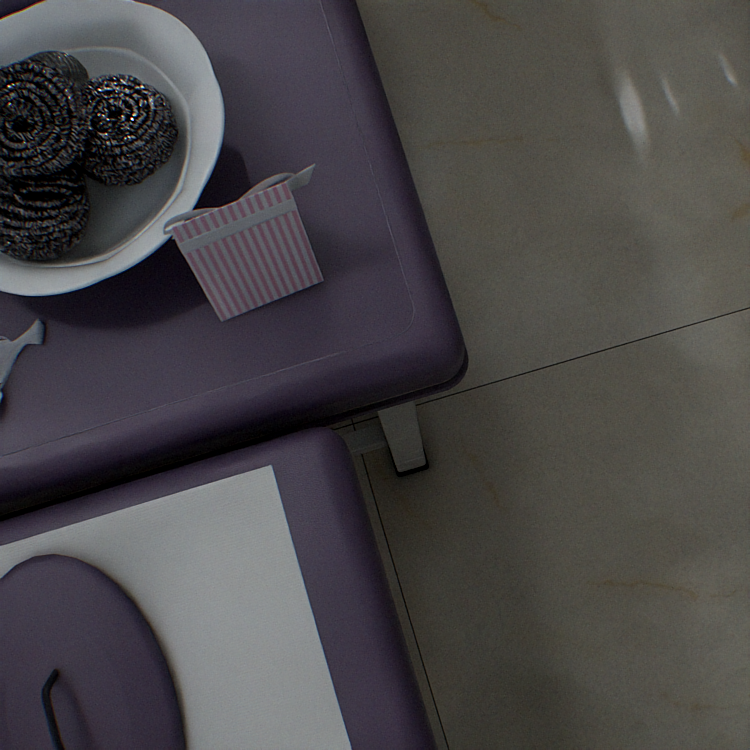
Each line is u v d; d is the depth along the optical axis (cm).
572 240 150.2
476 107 154.6
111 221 77.2
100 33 76.1
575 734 136.0
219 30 81.7
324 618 72.3
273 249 71.8
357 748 70.5
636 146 153.4
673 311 148.0
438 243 150.1
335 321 76.6
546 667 137.9
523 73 155.9
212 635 71.9
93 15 75.2
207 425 75.5
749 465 143.5
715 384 145.9
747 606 139.5
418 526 141.7
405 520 141.9
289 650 71.7
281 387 75.6
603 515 142.1
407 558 140.8
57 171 71.4
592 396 145.5
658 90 155.4
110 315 76.7
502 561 140.8
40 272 71.4
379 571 74.2
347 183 78.8
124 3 74.7
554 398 145.4
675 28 157.7
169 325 76.5
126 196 77.6
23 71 64.7
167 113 73.3
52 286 70.0
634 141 153.5
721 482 143.0
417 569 140.5
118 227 77.1
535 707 136.8
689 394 145.5
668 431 144.5
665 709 136.7
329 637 72.0
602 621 139.1
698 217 151.1
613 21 157.9
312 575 72.9
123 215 77.3
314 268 75.5
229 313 76.1
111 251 73.8
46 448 74.6
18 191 70.3
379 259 77.6
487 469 143.3
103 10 75.0
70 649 69.7
